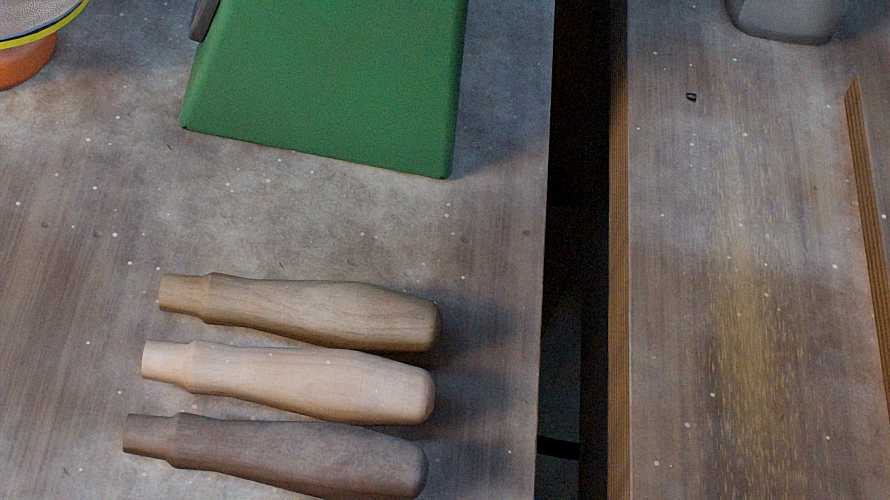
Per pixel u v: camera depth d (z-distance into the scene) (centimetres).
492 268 71.2
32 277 66.9
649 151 73.4
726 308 67.7
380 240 71.3
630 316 66.6
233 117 72.4
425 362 67.2
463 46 76.8
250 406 64.3
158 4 79.3
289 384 62.5
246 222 70.8
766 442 63.3
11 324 65.1
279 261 69.6
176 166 72.3
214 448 60.5
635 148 73.4
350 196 72.8
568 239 112.5
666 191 71.8
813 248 70.9
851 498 62.1
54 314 65.8
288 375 62.5
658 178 72.3
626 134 74.2
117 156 72.2
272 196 72.0
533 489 63.8
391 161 73.3
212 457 60.6
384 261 70.5
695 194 72.0
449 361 67.4
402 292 66.1
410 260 70.8
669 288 68.0
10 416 62.3
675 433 62.9
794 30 79.3
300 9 67.0
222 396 64.4
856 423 64.7
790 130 75.8
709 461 62.3
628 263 68.7
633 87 76.1
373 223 71.9
